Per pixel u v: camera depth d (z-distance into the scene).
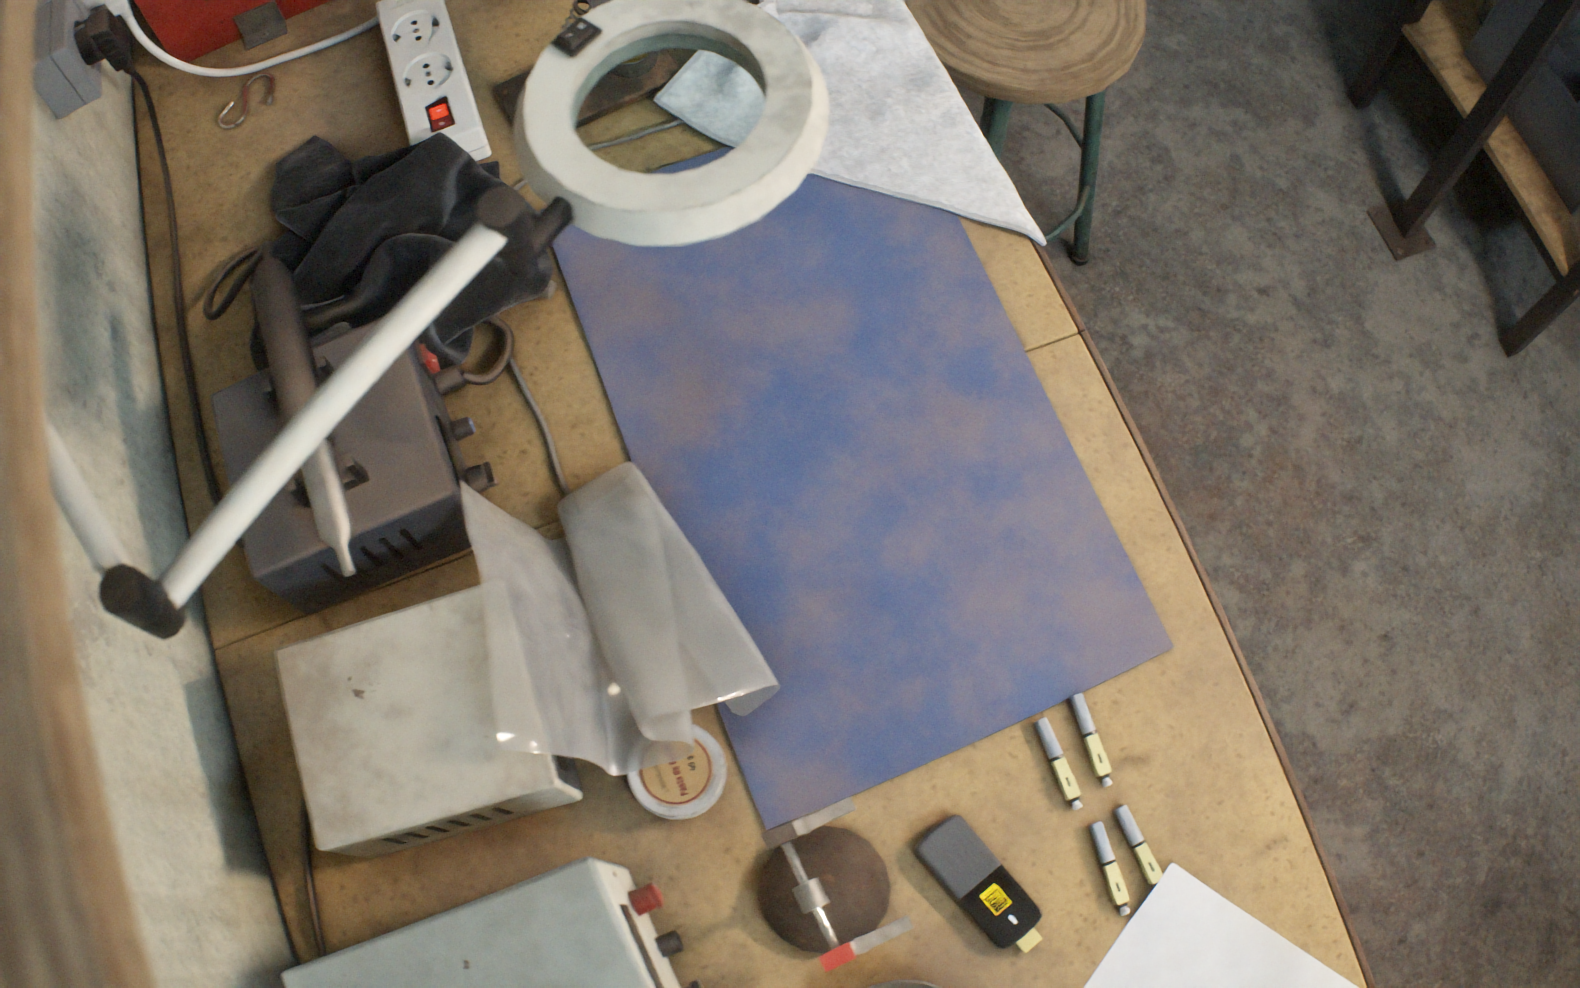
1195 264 1.784
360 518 0.706
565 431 0.829
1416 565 1.620
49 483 0.240
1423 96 1.898
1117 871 0.717
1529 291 1.766
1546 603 1.593
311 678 0.680
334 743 0.667
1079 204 1.586
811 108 0.557
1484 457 1.672
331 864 0.736
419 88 0.886
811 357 0.838
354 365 0.490
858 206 0.877
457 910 0.598
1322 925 0.705
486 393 0.840
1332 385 1.715
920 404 0.825
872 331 0.843
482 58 0.939
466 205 0.877
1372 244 1.795
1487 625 1.587
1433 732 1.540
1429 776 1.520
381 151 0.912
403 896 0.729
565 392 0.838
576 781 0.725
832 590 0.785
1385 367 1.723
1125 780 0.743
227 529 0.471
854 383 0.831
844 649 0.773
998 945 0.703
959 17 1.272
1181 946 0.706
